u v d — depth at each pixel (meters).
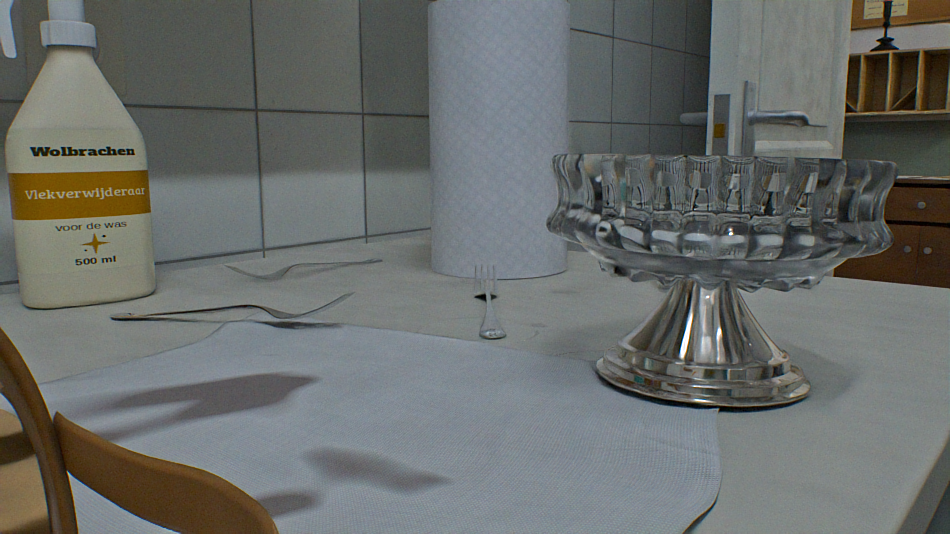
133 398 0.340
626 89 1.402
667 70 1.521
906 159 3.892
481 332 0.447
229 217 0.789
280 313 0.474
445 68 0.625
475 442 0.282
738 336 0.336
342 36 0.881
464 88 0.616
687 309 0.345
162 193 0.731
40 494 0.201
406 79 0.966
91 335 0.456
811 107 1.472
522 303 0.540
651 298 0.555
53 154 0.513
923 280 3.577
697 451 0.271
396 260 0.744
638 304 0.534
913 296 0.556
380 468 0.265
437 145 0.646
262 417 0.315
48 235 0.518
